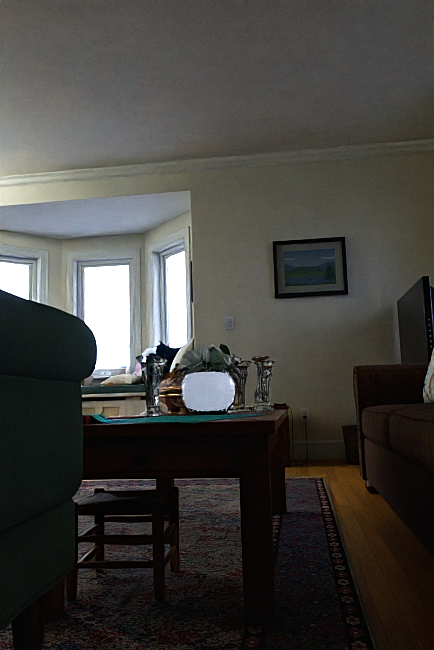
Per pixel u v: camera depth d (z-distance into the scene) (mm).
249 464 1310
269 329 4814
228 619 1314
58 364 806
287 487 3264
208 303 4915
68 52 3443
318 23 3246
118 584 1594
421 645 1159
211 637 1217
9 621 729
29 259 6236
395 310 4688
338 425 4643
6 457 691
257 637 1210
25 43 3346
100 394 5129
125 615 1358
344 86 3911
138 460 1313
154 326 6013
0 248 5971
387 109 4242
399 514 1959
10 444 703
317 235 4852
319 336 4749
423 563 1725
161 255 6124
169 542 1711
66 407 875
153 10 3098
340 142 4766
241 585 1554
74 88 3835
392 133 4632
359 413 3006
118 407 5131
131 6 3061
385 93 4018
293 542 2006
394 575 1618
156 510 1473
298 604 1397
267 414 1809
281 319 4810
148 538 1475
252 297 4867
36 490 760
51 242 6328
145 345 6125
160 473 1342
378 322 4696
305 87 3909
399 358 4638
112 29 3244
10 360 677
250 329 4837
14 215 5576
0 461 675
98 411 5145
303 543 1988
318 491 3089
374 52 3536
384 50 3518
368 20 3234
